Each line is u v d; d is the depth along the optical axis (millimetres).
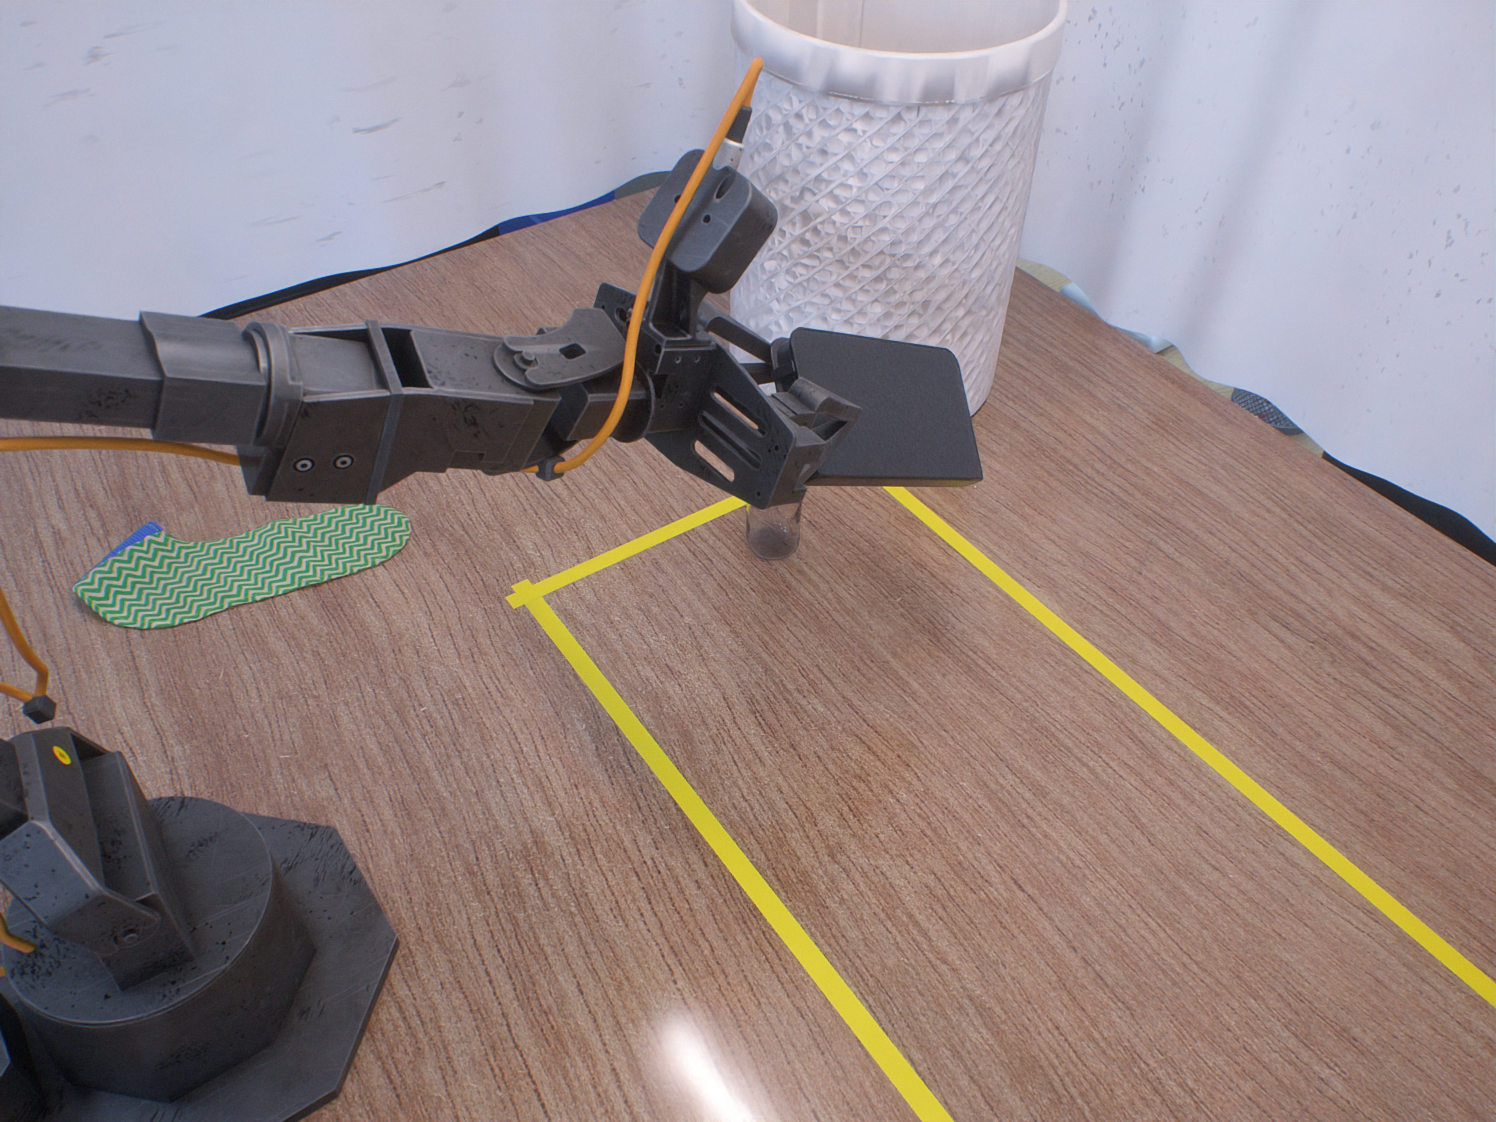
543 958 679
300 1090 615
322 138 1077
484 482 960
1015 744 793
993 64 802
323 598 867
